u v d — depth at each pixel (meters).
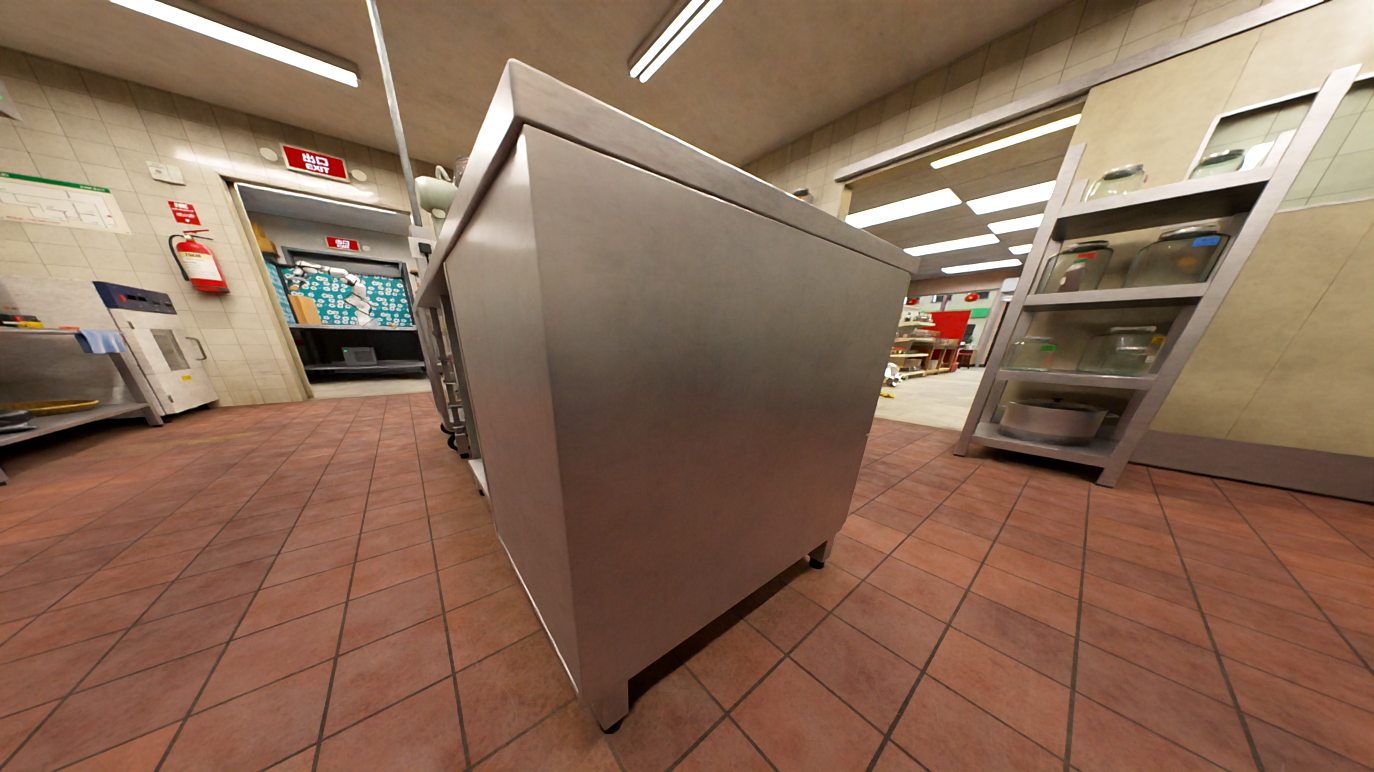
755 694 0.498
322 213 3.923
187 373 2.179
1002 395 1.788
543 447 0.289
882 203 3.979
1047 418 1.385
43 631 0.589
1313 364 1.160
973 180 3.393
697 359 0.313
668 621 0.419
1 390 1.644
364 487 1.172
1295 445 1.212
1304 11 1.063
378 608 0.648
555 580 0.358
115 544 0.836
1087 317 1.517
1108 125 1.377
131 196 2.021
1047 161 3.032
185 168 2.102
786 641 0.587
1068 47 1.441
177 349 2.178
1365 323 1.085
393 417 2.213
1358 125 1.058
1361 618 0.653
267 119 2.231
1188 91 1.233
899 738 0.445
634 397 0.282
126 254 2.067
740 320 0.333
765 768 0.412
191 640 0.575
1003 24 1.513
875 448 1.682
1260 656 0.570
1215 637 0.606
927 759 0.423
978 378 5.327
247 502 1.055
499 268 0.283
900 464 1.462
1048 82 1.499
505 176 0.226
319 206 3.715
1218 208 1.114
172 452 1.498
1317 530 0.970
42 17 1.537
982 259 6.508
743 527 0.463
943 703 0.489
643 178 0.231
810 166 2.354
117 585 0.699
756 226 0.309
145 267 2.120
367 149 2.539
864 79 1.837
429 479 1.245
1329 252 1.105
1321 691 0.513
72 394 1.763
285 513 0.993
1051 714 0.476
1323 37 1.050
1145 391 1.368
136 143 1.981
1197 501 1.144
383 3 1.453
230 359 2.440
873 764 0.417
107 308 1.755
